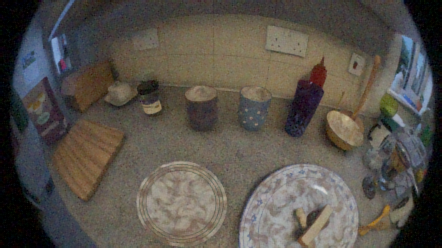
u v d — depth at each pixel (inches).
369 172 7.60
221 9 13.51
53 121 8.42
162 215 6.54
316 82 13.19
